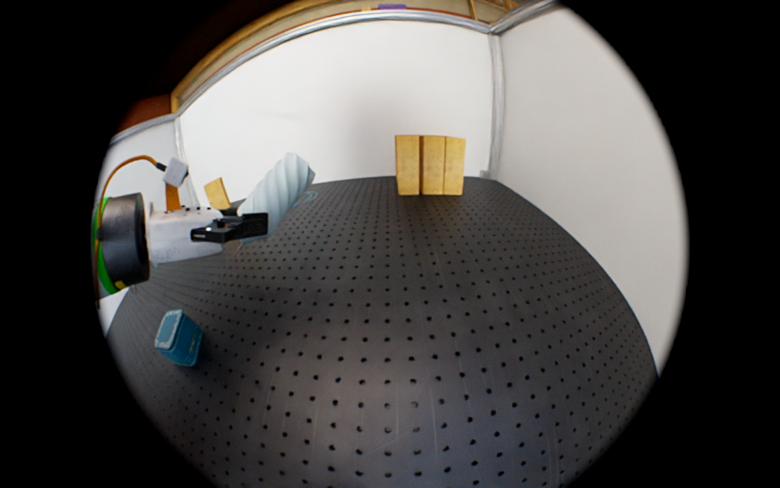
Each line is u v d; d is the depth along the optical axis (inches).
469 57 15.79
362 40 14.64
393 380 5.68
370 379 5.73
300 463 2.42
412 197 20.44
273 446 2.71
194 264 11.92
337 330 7.60
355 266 11.29
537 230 13.73
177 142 16.42
